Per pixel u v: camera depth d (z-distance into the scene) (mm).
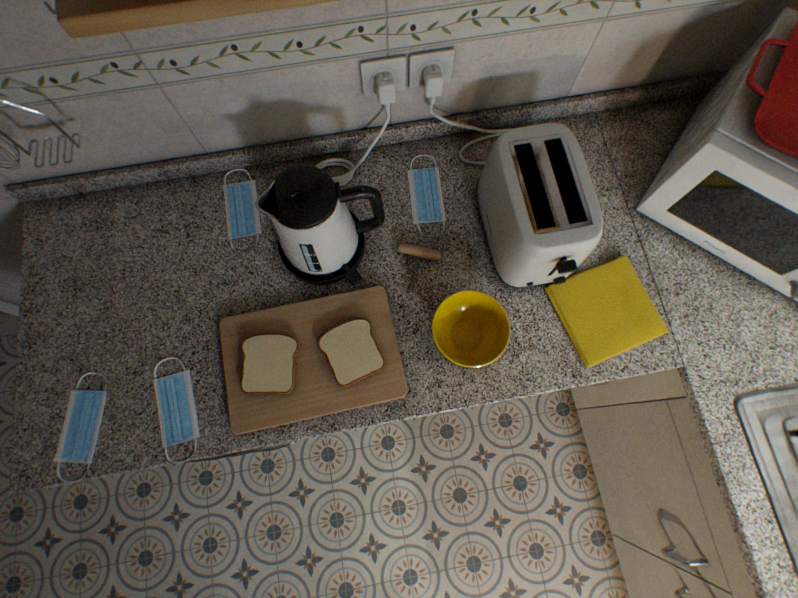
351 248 919
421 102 966
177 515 1663
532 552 1630
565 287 955
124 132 892
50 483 856
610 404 1354
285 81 843
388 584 1602
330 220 787
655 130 1068
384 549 1632
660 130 1068
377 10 737
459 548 1633
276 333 906
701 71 1038
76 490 1686
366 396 884
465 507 1671
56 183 974
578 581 1605
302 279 950
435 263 977
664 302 953
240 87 838
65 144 808
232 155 993
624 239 992
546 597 1591
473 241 991
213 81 813
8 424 1751
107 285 963
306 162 1045
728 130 766
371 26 764
